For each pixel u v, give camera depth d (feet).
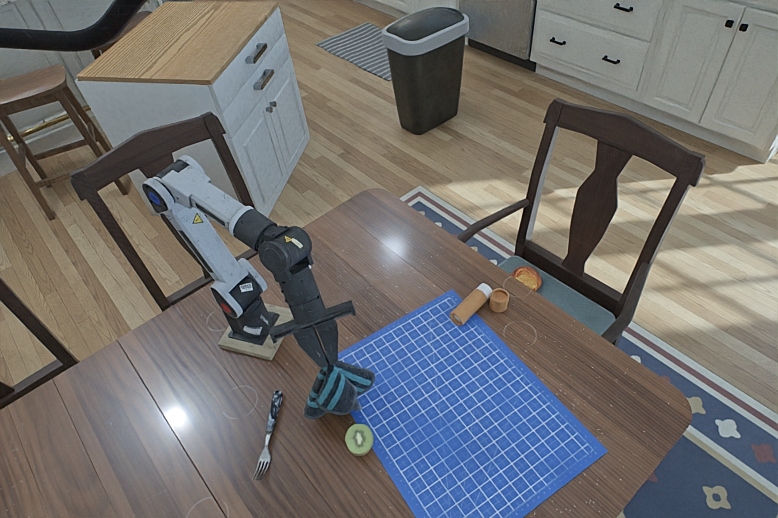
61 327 7.401
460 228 8.133
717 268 7.240
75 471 3.331
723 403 5.897
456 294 4.064
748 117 8.176
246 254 5.788
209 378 3.726
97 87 7.105
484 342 3.747
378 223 4.695
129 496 3.197
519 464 3.143
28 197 9.554
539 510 2.969
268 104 8.292
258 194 8.293
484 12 10.955
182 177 2.913
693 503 5.217
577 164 9.015
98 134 9.428
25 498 3.237
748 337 6.467
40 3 9.117
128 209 9.098
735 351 6.350
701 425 5.746
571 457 3.148
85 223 8.927
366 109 10.741
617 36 9.107
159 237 8.542
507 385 3.503
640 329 6.642
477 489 3.063
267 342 3.836
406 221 4.686
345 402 3.165
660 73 8.858
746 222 7.790
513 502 2.999
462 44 9.176
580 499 2.992
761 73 7.715
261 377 3.699
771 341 6.406
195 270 7.969
